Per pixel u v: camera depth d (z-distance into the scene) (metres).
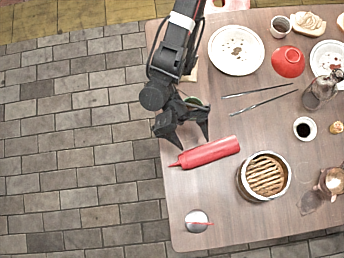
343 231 1.654
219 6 1.970
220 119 1.035
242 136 1.021
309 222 0.955
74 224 1.710
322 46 1.065
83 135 1.814
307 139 0.997
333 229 1.656
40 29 1.978
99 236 1.693
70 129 1.828
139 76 1.882
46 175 1.771
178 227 0.967
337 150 1.001
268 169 0.913
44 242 1.690
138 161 1.775
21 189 1.758
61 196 1.745
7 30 1.988
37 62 1.927
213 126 1.031
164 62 0.792
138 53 1.914
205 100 1.051
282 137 1.016
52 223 1.714
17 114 1.857
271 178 0.907
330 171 0.963
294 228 0.953
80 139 1.810
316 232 1.657
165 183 0.997
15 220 1.722
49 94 1.877
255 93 1.051
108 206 1.725
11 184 1.767
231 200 0.979
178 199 0.985
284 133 1.019
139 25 1.960
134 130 1.813
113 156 1.784
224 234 0.958
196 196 0.985
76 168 1.779
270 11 1.118
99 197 1.739
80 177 1.764
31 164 1.789
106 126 1.822
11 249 1.685
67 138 1.814
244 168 0.881
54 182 1.762
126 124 1.822
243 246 1.659
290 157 1.002
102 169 1.770
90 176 1.764
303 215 0.960
